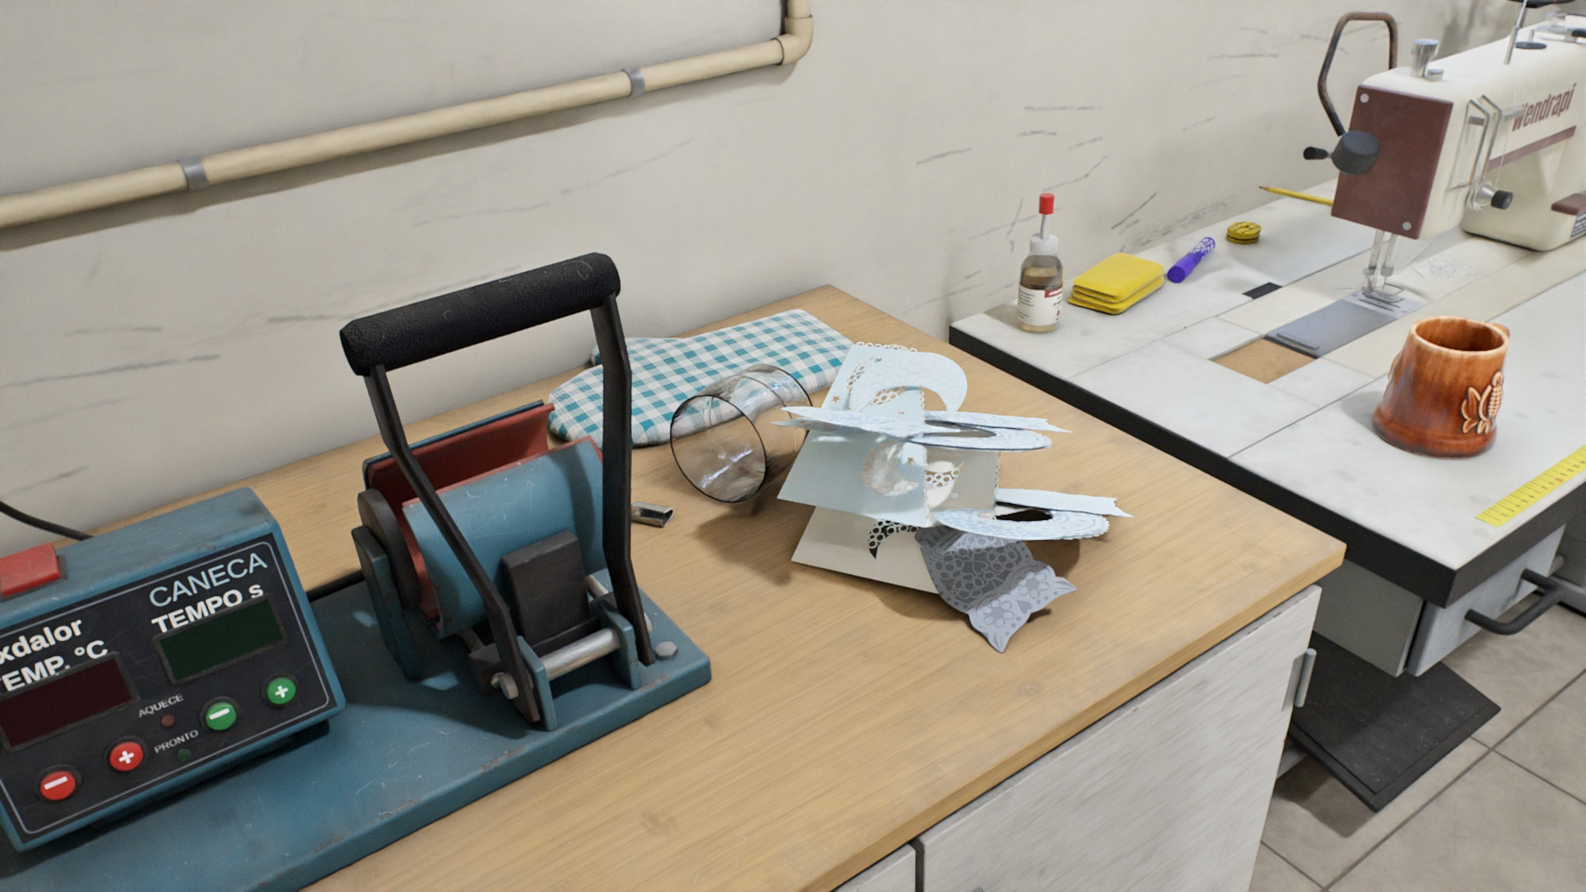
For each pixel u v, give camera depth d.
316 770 0.625
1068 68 1.283
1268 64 1.488
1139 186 1.440
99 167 0.789
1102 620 0.728
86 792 0.570
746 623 0.742
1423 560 0.868
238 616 0.592
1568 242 1.338
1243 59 1.455
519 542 0.637
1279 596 0.754
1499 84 1.106
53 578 0.562
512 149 0.951
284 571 0.600
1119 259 1.288
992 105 1.240
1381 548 0.894
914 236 1.253
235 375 0.898
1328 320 1.200
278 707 0.612
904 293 1.280
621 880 0.579
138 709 0.575
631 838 0.601
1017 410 0.955
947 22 1.159
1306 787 1.646
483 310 0.552
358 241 0.910
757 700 0.682
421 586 0.699
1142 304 1.255
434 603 0.687
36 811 0.560
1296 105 1.561
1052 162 1.331
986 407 0.962
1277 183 1.611
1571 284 1.244
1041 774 0.662
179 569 0.573
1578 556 1.893
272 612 0.600
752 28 1.034
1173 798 0.785
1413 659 0.924
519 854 0.596
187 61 0.793
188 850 0.584
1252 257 1.348
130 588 0.563
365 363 0.529
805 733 0.658
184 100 0.802
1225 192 1.549
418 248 0.940
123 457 0.875
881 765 0.635
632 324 1.090
